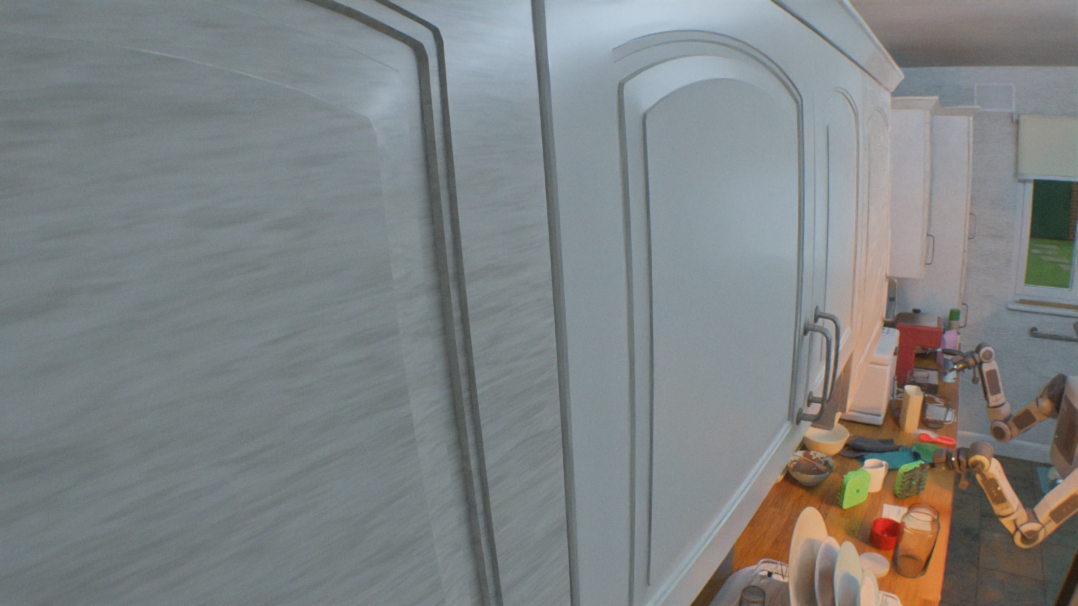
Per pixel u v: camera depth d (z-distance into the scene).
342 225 0.184
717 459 0.487
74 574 0.124
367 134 0.187
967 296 2.976
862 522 1.408
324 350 0.184
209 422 0.155
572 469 0.308
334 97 0.177
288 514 0.178
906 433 1.823
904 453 1.637
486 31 0.222
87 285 0.125
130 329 0.135
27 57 0.106
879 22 1.810
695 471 0.449
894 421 1.919
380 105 0.192
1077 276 2.558
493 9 0.224
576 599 0.332
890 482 1.562
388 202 0.200
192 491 0.152
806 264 0.667
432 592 0.234
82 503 0.127
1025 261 2.754
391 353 0.206
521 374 0.264
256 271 0.163
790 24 0.555
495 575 0.269
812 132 0.648
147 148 0.133
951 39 1.987
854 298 1.021
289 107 0.164
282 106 0.162
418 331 0.219
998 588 1.992
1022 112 2.524
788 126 0.561
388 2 0.186
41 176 0.113
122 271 0.132
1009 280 2.785
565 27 0.261
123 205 0.130
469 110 0.221
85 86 0.118
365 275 0.194
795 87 0.580
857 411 1.935
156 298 0.140
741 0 0.437
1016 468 2.807
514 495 0.270
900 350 2.117
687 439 0.426
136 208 0.133
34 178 0.112
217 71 0.145
